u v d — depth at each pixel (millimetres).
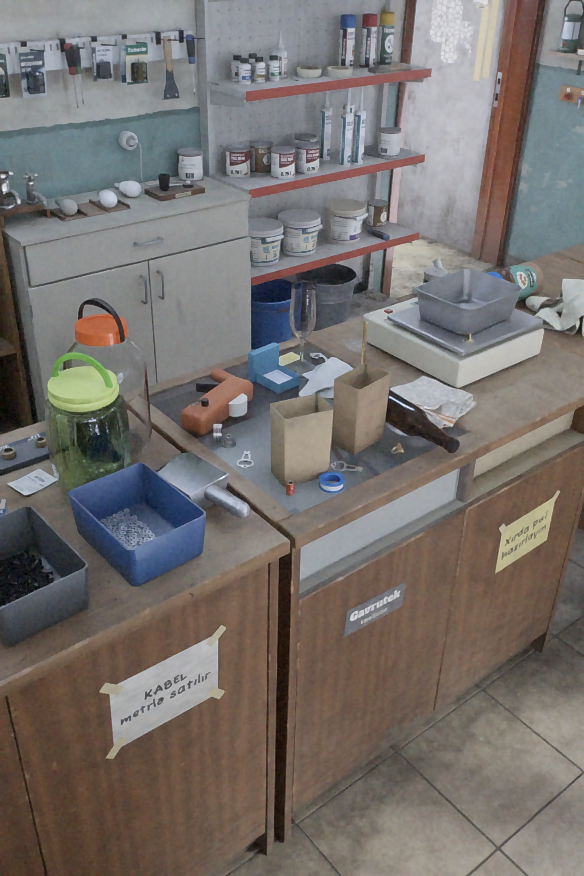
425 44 5102
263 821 1870
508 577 2126
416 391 1847
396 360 2043
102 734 1399
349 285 3879
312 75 3433
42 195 2896
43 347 3015
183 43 3228
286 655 1658
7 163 3044
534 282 2316
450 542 1862
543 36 4489
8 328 3032
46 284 2925
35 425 1756
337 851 1961
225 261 3361
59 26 2956
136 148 3335
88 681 1323
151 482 1492
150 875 1675
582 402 1922
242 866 1925
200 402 1761
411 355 1988
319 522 1503
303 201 3942
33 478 1593
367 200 4199
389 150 3790
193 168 3382
